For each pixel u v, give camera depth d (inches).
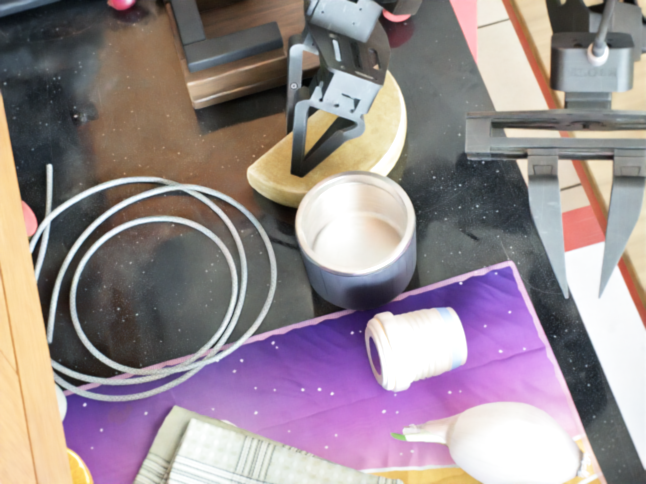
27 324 22.01
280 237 41.70
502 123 35.67
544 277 40.11
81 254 42.13
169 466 37.71
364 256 40.28
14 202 24.09
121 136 44.17
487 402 38.33
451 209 41.56
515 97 86.71
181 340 40.31
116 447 38.81
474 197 41.69
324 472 37.07
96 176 43.50
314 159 40.62
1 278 21.12
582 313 67.97
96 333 40.72
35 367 21.65
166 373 39.62
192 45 43.29
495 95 86.95
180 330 40.48
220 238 41.90
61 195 43.28
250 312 40.53
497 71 87.85
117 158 43.76
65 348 40.58
